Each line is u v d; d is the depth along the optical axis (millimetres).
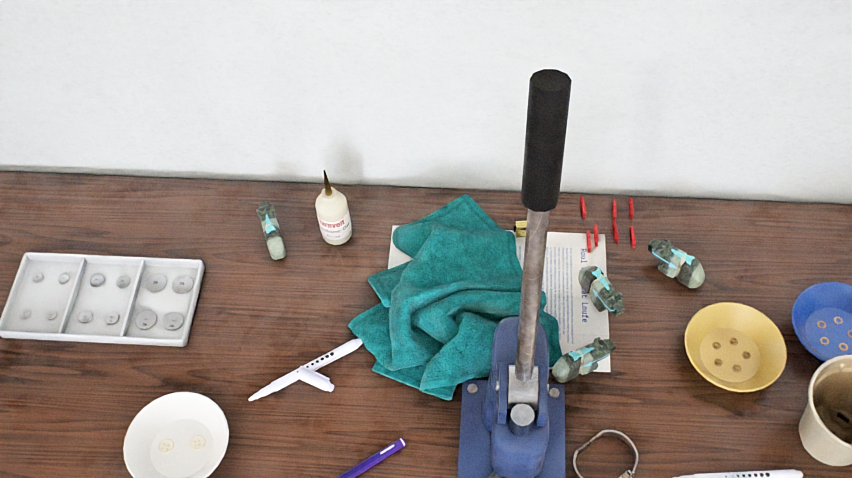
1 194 1080
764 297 982
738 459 886
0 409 932
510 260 1007
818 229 1027
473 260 987
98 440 912
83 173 1115
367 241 1032
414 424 913
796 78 899
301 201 1064
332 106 980
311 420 918
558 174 561
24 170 1118
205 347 965
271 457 898
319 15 870
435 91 949
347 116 992
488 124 988
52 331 976
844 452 833
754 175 1032
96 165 1099
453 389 919
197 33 900
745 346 945
